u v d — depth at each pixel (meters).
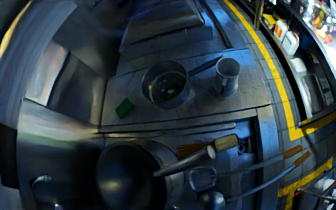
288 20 0.900
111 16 0.796
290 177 0.650
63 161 0.361
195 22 0.598
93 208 0.400
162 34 0.653
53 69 0.376
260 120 0.380
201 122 0.462
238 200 0.352
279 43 0.958
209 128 0.468
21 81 0.268
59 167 0.331
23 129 0.217
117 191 0.403
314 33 0.316
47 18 0.350
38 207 0.119
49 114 0.348
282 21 0.772
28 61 0.297
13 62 0.208
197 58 0.569
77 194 0.359
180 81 0.551
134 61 0.809
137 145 0.382
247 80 0.449
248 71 0.459
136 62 0.798
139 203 0.367
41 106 0.314
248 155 0.414
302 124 0.726
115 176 0.480
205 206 0.332
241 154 0.446
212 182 0.398
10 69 0.197
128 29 0.704
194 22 0.599
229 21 0.590
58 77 0.404
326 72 0.547
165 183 0.310
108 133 0.628
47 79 0.347
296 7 0.371
